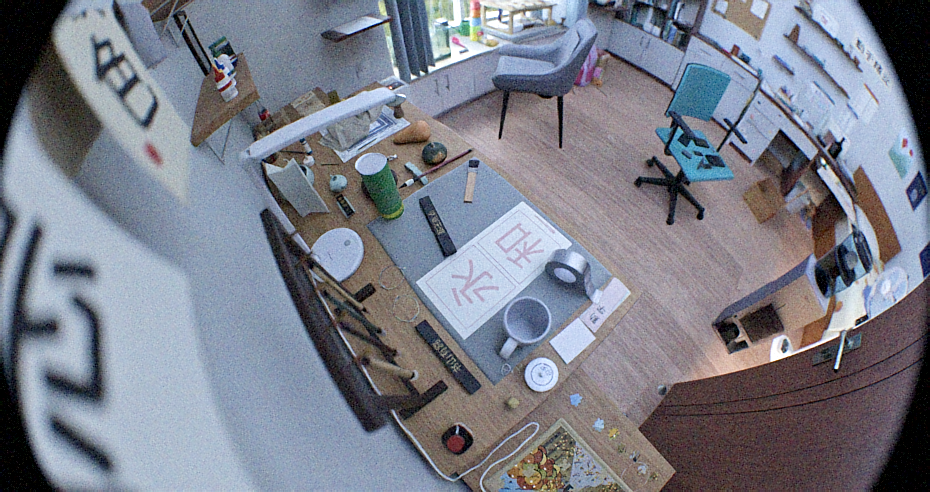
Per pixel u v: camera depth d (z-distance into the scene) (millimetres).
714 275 1341
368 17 1059
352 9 1034
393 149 852
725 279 1321
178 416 59
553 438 573
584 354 545
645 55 2219
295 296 280
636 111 2059
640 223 1536
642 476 497
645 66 2319
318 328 263
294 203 701
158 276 88
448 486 494
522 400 515
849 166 804
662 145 1852
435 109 1934
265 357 291
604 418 586
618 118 2004
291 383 309
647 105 2114
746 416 479
